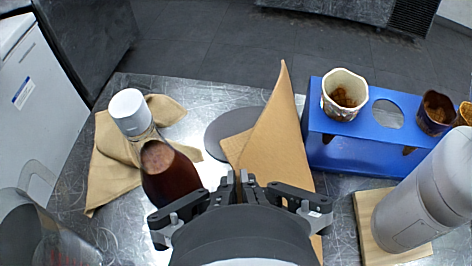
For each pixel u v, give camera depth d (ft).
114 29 5.178
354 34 6.511
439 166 0.666
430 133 1.060
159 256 1.190
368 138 1.078
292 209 0.626
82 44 4.319
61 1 3.468
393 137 1.073
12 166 3.185
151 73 5.999
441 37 6.621
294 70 5.818
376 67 5.833
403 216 0.875
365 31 6.595
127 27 5.635
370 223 1.174
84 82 4.630
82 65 4.464
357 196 1.256
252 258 0.282
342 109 1.050
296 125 1.164
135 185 1.389
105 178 1.407
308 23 6.767
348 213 1.256
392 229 0.964
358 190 1.316
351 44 6.283
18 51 2.964
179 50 6.366
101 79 5.149
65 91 4.247
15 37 2.820
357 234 1.195
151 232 0.560
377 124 1.112
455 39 6.623
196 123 1.586
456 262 1.024
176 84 1.761
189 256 0.316
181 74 5.912
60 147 4.332
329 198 0.572
